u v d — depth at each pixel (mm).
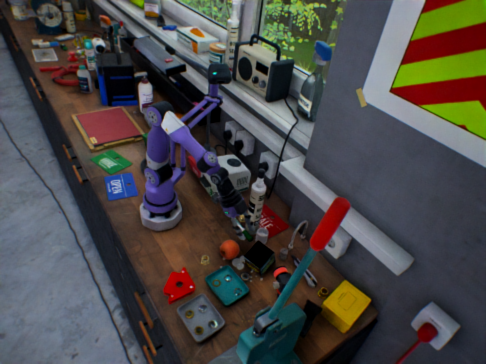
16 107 3496
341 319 963
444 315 859
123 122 1701
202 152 959
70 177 2316
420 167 812
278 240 1242
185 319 962
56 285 2016
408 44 751
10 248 2177
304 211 1226
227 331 953
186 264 1112
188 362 877
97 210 1604
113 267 1737
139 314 1439
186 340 920
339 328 990
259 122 1373
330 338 974
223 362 831
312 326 996
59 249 2215
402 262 882
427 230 844
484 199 714
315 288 1100
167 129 962
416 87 763
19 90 3778
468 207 746
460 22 657
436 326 849
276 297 1057
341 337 980
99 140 1556
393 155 862
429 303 900
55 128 2186
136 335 1763
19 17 2743
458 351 870
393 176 880
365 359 1183
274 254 1105
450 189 767
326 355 948
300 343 952
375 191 941
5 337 1757
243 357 745
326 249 1115
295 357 902
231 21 1435
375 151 903
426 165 798
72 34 2662
